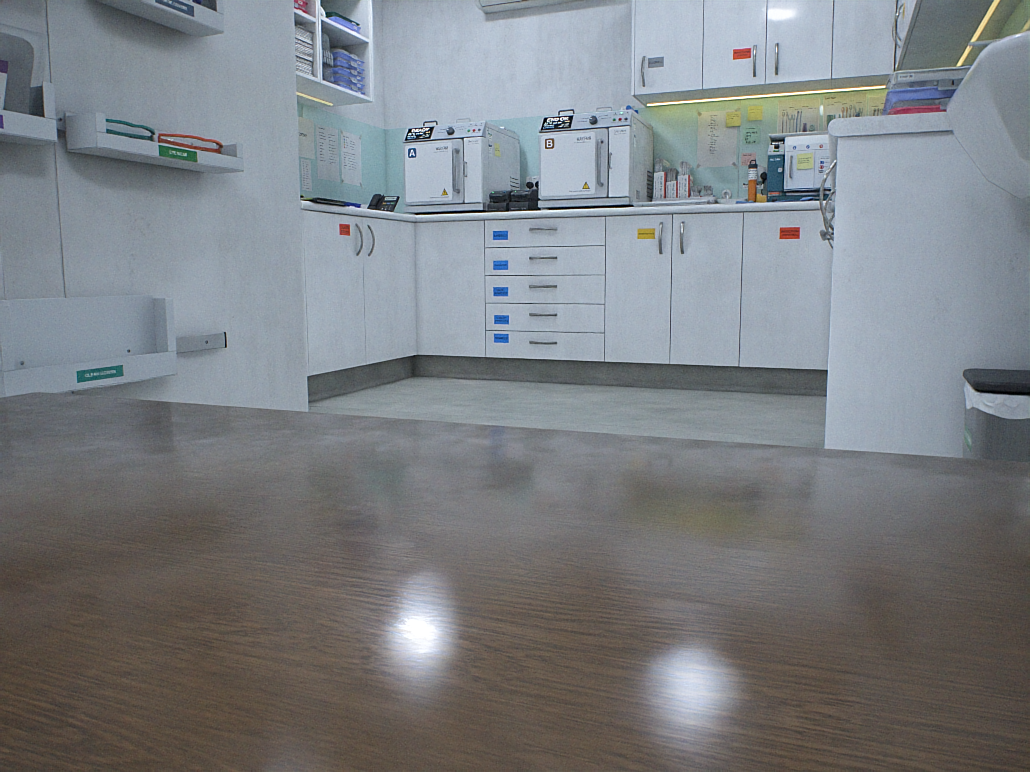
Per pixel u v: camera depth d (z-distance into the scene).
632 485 0.461
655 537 0.369
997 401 1.386
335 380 3.756
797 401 3.490
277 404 1.703
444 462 0.520
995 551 0.345
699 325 3.761
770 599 0.298
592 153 3.925
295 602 0.298
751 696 0.229
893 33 3.322
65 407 0.746
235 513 0.410
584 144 3.934
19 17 1.120
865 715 0.218
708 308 3.735
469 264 4.172
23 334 1.130
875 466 0.501
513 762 0.199
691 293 3.756
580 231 3.923
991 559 0.336
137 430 0.632
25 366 1.135
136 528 0.385
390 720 0.218
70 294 1.223
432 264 4.254
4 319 1.056
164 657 0.254
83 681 0.238
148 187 1.354
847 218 1.649
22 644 0.262
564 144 3.972
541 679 0.240
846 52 3.679
